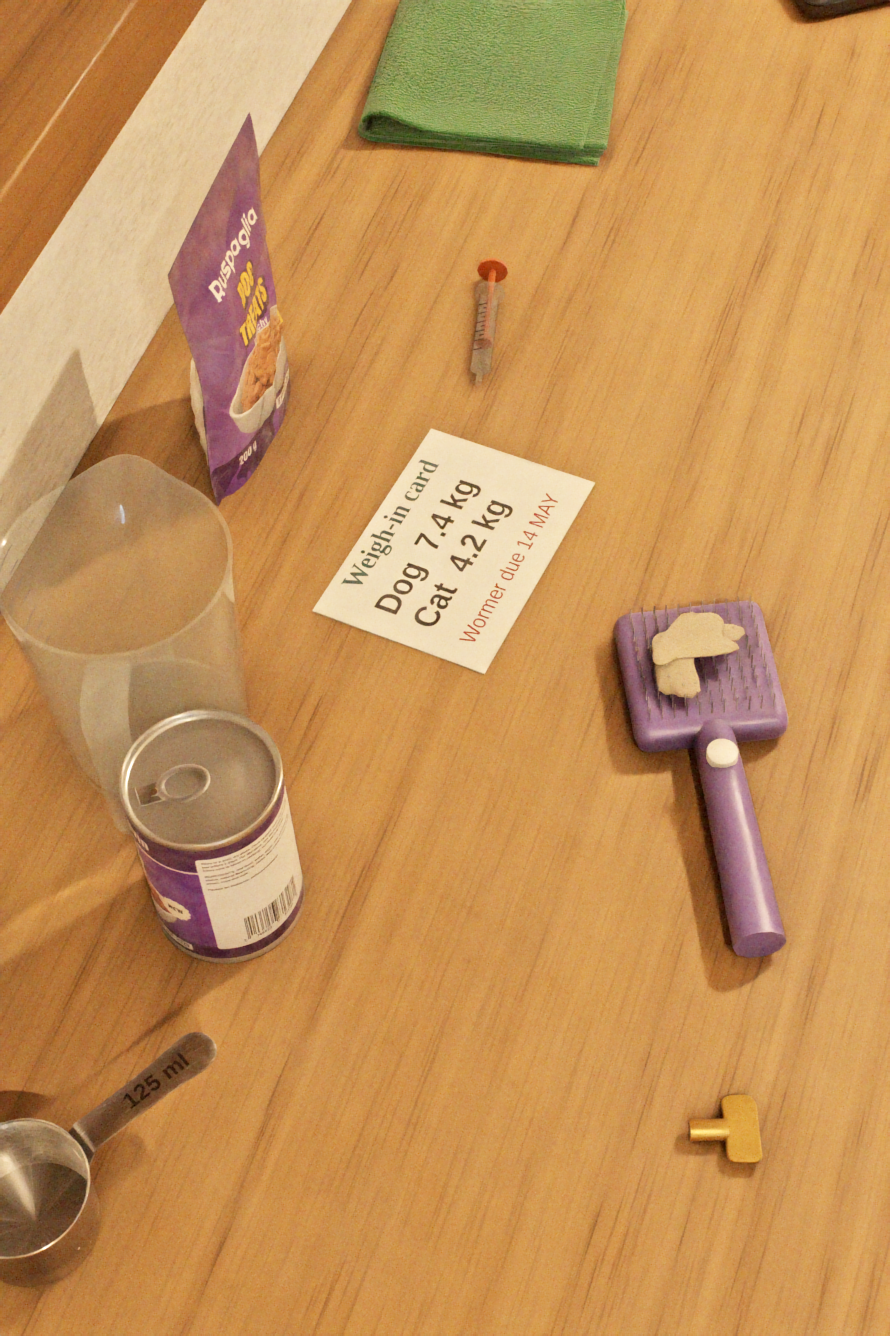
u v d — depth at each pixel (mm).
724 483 1171
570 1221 919
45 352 1134
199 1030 985
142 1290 911
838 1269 900
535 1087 958
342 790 1061
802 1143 935
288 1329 897
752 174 1324
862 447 1181
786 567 1133
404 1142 946
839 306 1249
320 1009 988
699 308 1255
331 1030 981
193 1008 992
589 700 1087
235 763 945
